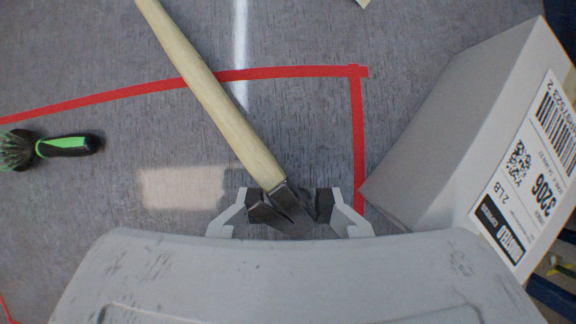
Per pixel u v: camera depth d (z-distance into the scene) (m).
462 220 0.105
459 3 0.184
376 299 0.062
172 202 0.208
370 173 0.205
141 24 0.189
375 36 0.191
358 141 0.201
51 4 0.182
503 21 0.185
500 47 0.117
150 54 0.192
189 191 0.206
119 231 0.085
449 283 0.063
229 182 0.205
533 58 0.094
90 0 0.183
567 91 0.096
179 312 0.058
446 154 0.117
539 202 0.103
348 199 0.207
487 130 0.099
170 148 0.202
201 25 0.190
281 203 0.104
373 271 0.072
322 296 0.065
